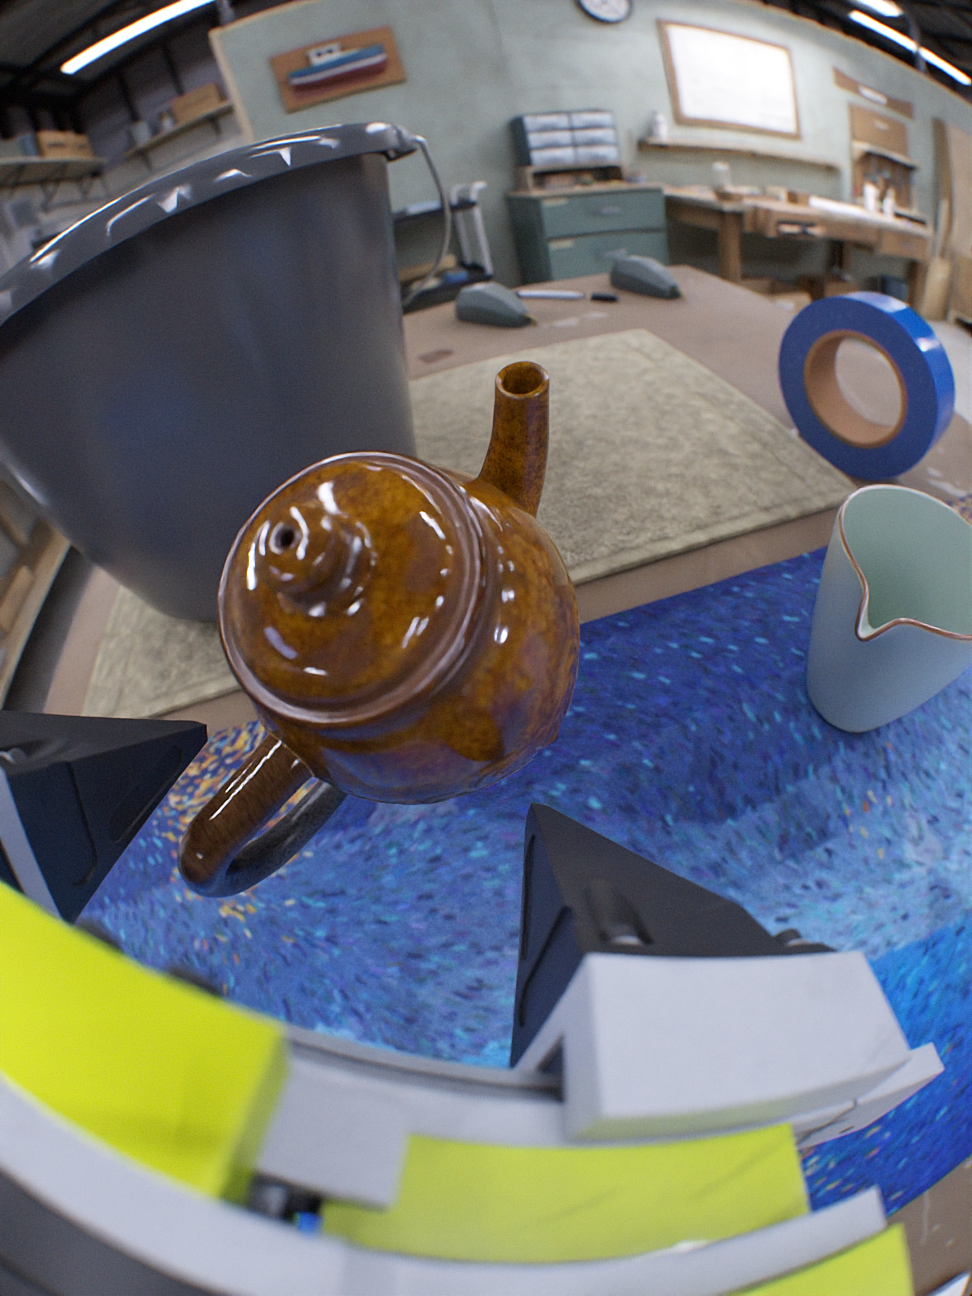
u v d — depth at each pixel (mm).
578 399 409
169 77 2187
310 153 124
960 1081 73
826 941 140
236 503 229
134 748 87
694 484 311
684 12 1014
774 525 281
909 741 177
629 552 285
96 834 75
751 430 340
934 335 196
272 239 152
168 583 260
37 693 1593
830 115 1388
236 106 1285
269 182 134
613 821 196
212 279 147
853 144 1505
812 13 1604
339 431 243
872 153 1521
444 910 187
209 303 153
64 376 141
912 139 1327
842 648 154
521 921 89
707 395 382
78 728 83
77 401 152
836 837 164
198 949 189
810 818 173
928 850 143
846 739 188
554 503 325
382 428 273
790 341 277
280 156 118
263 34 1006
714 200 1465
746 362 424
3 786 51
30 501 202
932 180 1549
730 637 237
